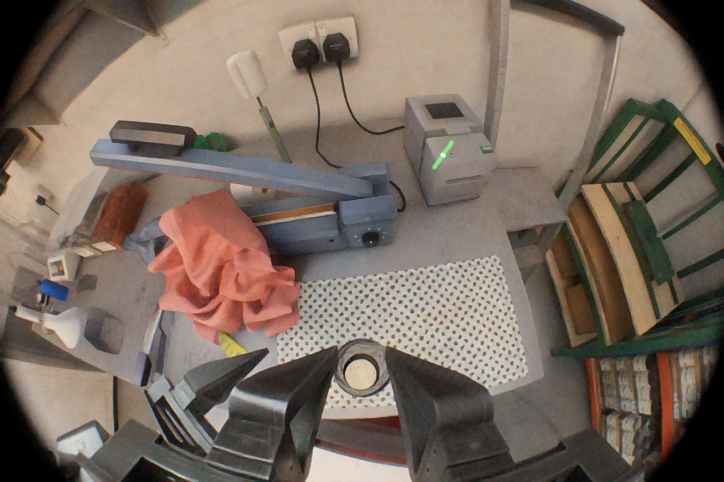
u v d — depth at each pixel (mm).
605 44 276
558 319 1009
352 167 318
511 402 864
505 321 301
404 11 320
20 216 482
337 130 539
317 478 335
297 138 544
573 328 836
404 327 320
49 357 630
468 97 505
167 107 416
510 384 258
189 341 338
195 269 299
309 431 74
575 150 660
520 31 325
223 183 508
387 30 357
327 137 531
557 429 720
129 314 372
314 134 543
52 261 414
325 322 336
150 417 930
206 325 320
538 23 296
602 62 325
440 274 350
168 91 381
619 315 567
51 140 311
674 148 426
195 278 295
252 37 334
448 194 376
